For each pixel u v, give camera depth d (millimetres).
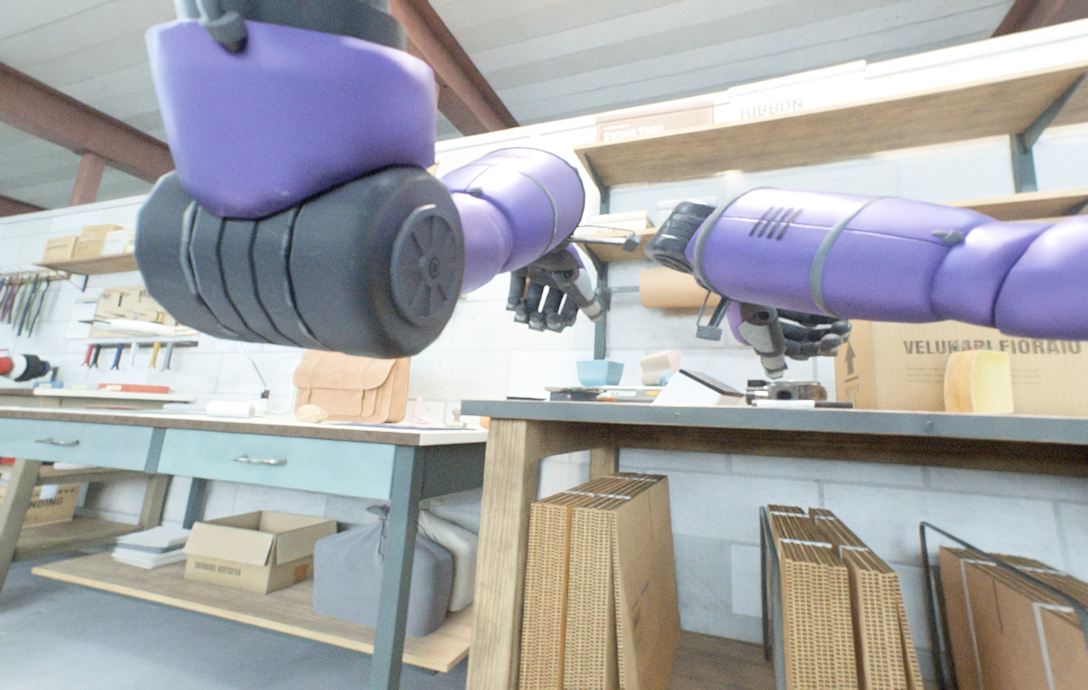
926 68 1489
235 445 1155
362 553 1309
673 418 753
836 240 393
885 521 1284
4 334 2925
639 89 2681
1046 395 726
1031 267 307
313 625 1248
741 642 1297
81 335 2655
